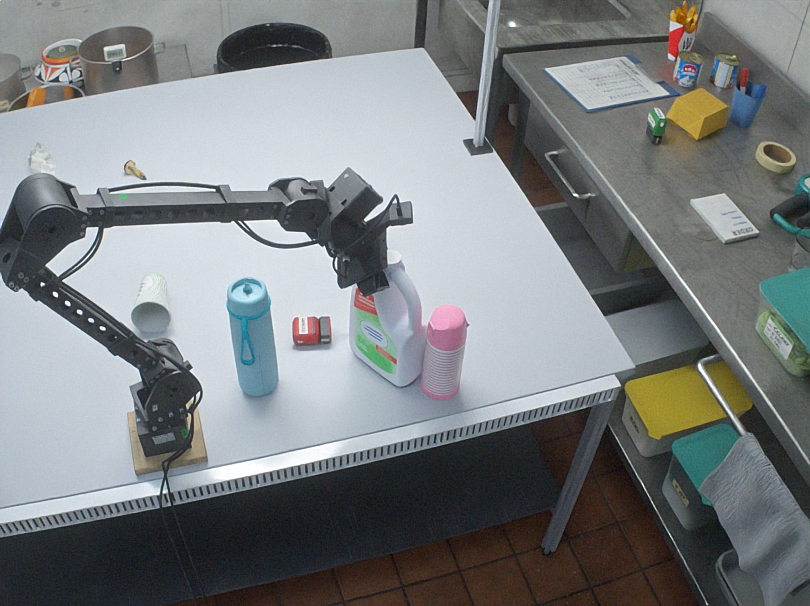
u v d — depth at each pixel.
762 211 1.785
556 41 2.308
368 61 2.371
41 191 0.970
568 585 2.071
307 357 1.561
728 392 2.063
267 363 1.432
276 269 1.728
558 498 2.007
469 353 1.585
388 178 1.967
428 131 2.118
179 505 1.943
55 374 1.497
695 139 1.975
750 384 1.433
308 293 1.682
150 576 1.800
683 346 2.174
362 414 1.471
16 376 1.486
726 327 1.517
